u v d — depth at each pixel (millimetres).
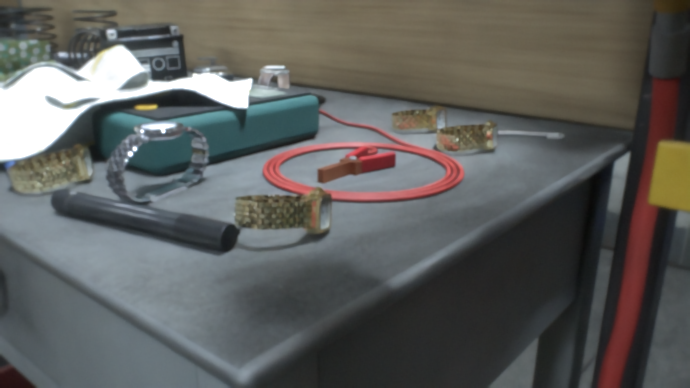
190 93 509
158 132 395
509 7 676
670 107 408
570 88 654
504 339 509
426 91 774
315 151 537
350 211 391
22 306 448
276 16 916
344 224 369
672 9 366
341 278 299
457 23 723
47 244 337
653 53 391
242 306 271
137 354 339
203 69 818
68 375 420
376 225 368
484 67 714
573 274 627
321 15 858
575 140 588
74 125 483
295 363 243
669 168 306
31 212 386
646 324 598
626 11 599
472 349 460
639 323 601
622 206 584
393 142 575
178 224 333
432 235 353
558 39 649
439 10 734
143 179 456
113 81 810
